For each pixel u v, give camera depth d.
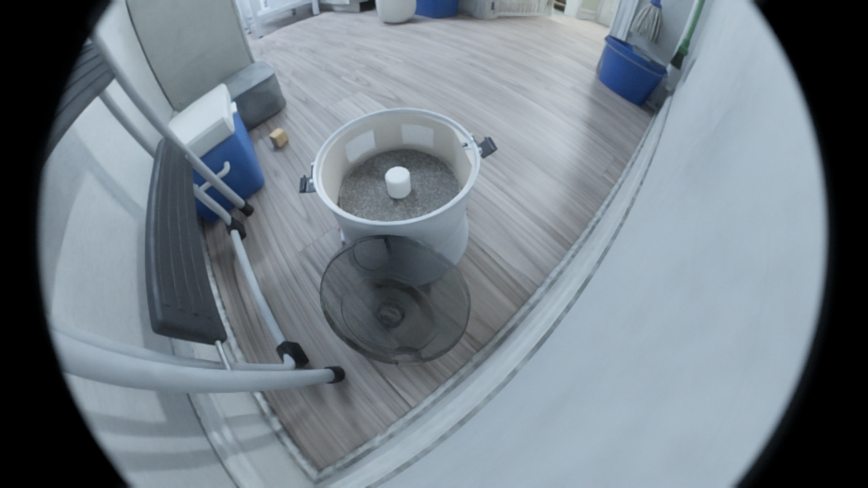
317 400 0.355
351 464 0.284
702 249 0.085
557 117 0.766
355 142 0.429
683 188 0.161
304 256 0.494
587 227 0.526
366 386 0.375
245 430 0.239
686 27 0.494
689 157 0.181
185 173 0.277
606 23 2.347
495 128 0.709
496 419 0.169
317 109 0.768
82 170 0.108
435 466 0.154
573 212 0.561
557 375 0.154
